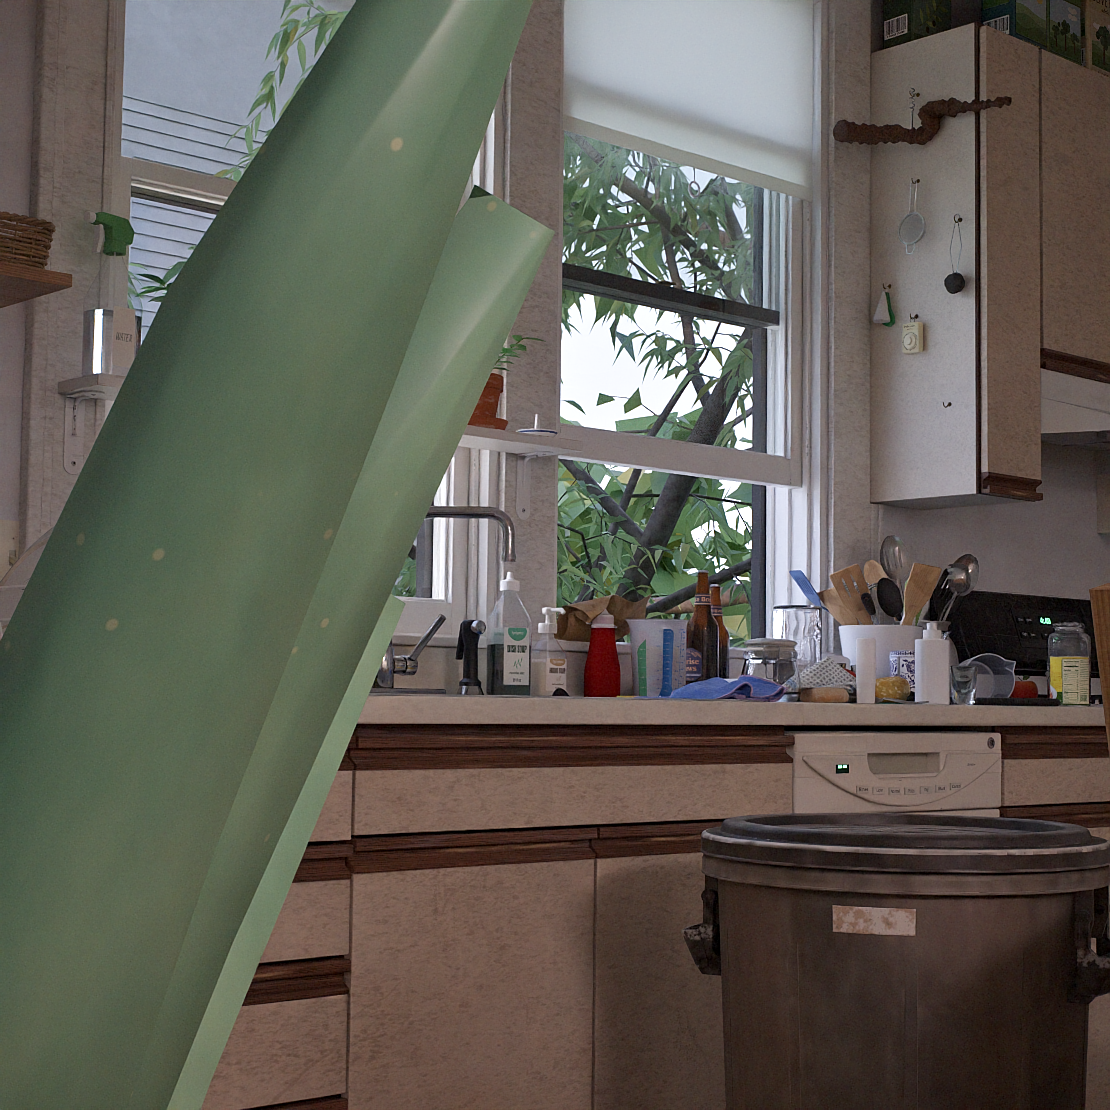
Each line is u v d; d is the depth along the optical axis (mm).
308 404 126
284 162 121
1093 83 4554
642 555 6066
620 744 2928
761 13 4277
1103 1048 3809
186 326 122
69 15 3060
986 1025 2311
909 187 4381
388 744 2626
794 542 4357
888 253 4413
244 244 121
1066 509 4990
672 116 4063
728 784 3097
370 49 119
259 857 168
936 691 3565
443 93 119
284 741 160
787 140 4318
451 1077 2680
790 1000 2372
